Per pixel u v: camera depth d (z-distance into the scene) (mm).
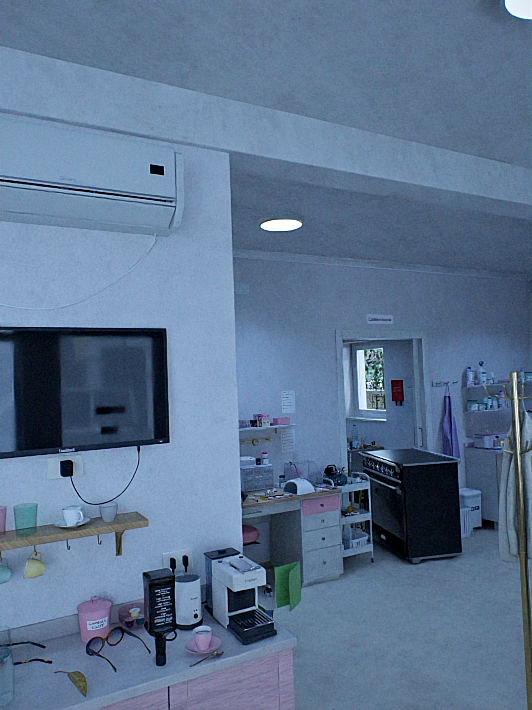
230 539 2199
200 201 2217
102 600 1881
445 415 6034
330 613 3989
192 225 2195
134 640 1817
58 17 1734
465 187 2926
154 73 2069
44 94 1922
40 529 1816
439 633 3623
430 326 6073
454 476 5062
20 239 1887
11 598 1813
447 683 3041
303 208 3806
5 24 1758
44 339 1850
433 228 4468
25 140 1724
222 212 2262
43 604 1859
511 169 3117
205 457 2167
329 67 2073
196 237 2200
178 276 2155
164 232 2077
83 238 1988
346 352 8167
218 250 2244
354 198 3630
